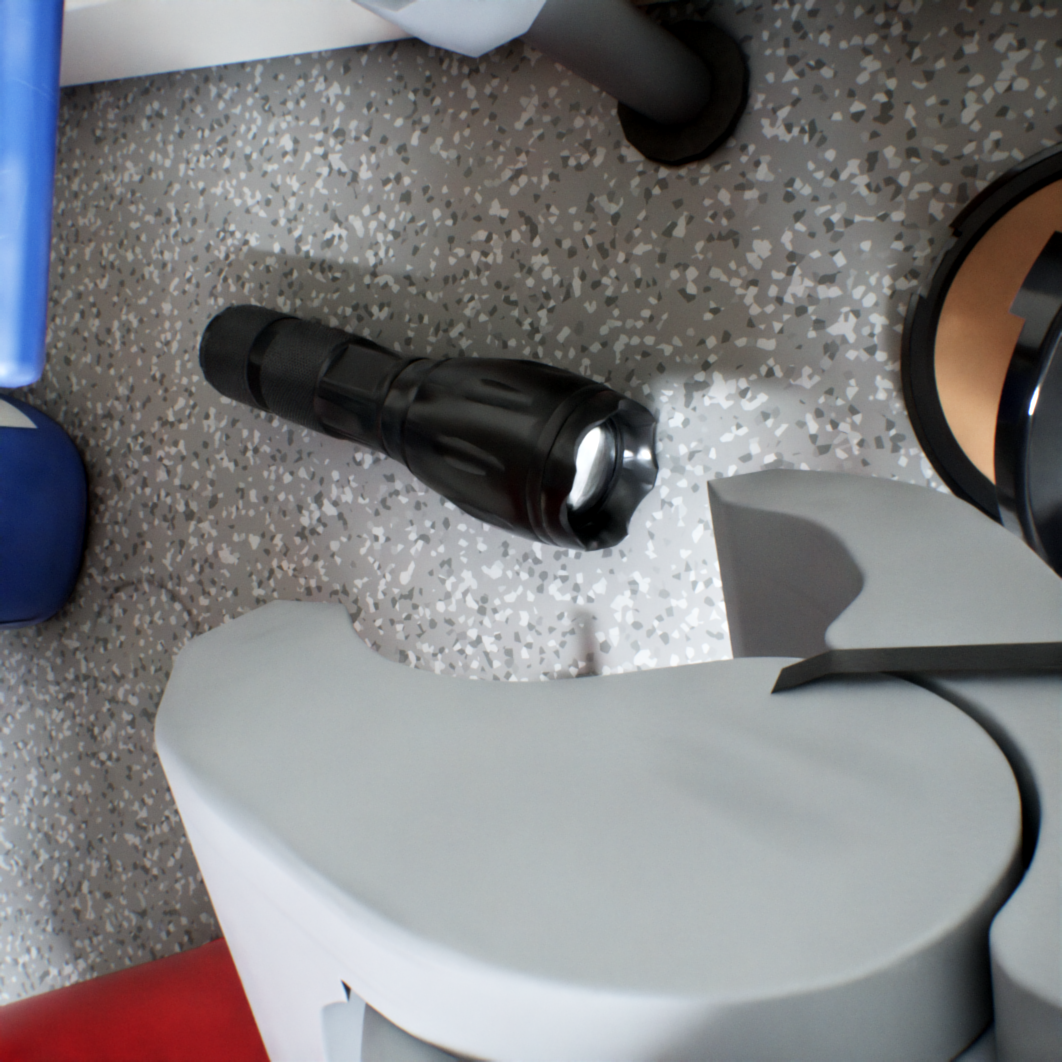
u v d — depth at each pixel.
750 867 0.081
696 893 0.079
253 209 0.338
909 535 0.126
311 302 0.326
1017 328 0.221
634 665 0.273
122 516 0.371
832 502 0.143
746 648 0.167
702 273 0.263
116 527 0.373
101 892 0.379
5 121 0.120
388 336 0.312
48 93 0.122
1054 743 0.087
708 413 0.262
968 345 0.225
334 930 0.090
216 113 0.345
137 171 0.365
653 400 0.270
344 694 0.117
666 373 0.268
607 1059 0.075
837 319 0.246
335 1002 0.105
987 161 0.230
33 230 0.122
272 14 0.295
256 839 0.098
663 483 0.269
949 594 0.111
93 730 0.380
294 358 0.292
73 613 0.385
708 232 0.262
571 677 0.283
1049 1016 0.066
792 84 0.251
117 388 0.371
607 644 0.277
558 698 0.107
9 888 0.406
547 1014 0.076
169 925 0.362
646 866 0.083
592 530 0.260
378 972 0.086
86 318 0.379
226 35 0.315
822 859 0.080
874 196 0.242
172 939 0.361
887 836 0.081
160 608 0.362
